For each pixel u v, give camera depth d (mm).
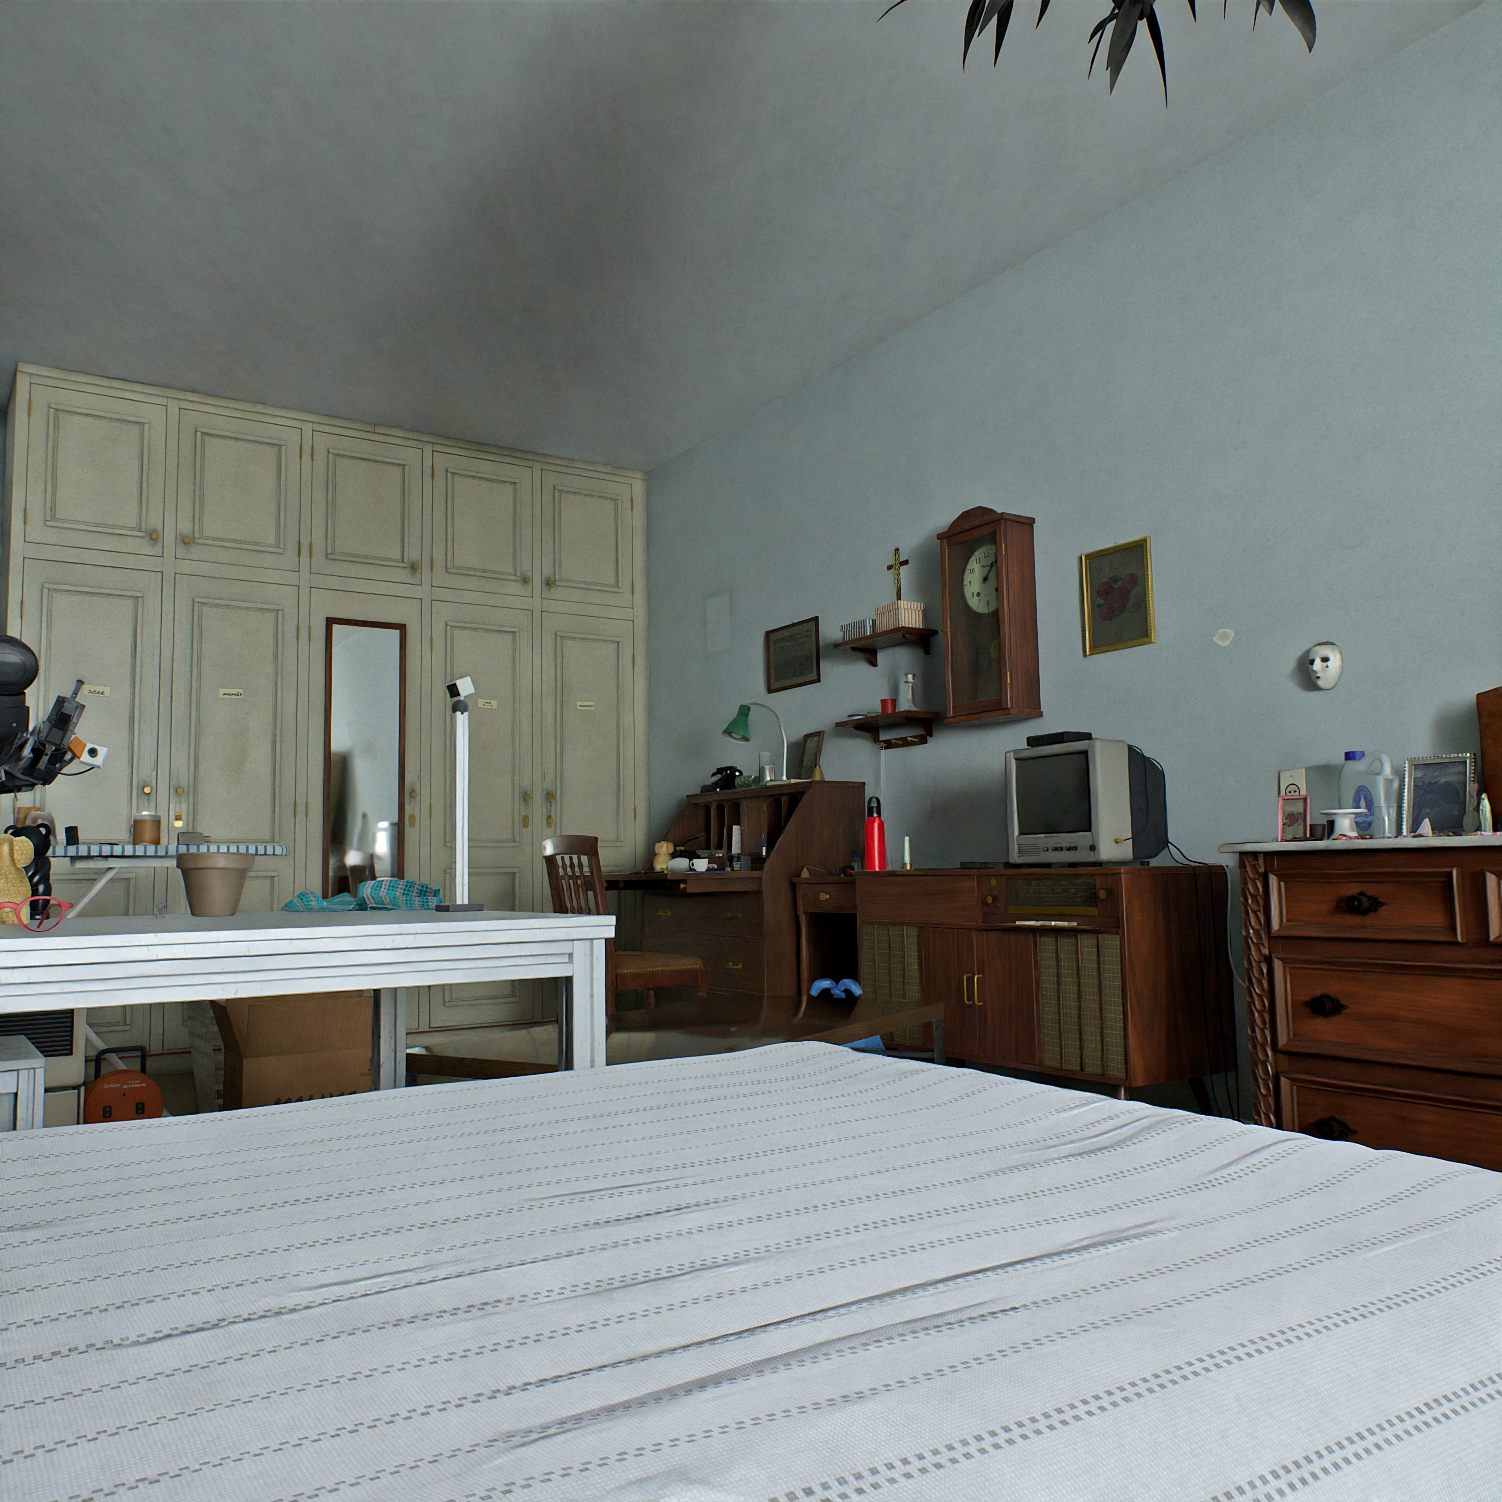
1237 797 3547
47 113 3399
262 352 4963
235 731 5322
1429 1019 2574
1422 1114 2579
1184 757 3700
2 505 5484
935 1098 1139
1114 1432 482
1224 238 3653
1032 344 4274
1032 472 4251
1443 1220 728
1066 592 4105
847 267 4347
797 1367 541
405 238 4097
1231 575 3590
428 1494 427
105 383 5164
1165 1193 828
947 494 4601
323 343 4889
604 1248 714
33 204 3853
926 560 4683
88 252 4152
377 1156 964
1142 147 3651
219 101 3360
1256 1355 546
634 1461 439
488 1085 1213
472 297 4523
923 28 3117
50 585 4990
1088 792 3850
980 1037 3729
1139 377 3890
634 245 4169
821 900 4524
